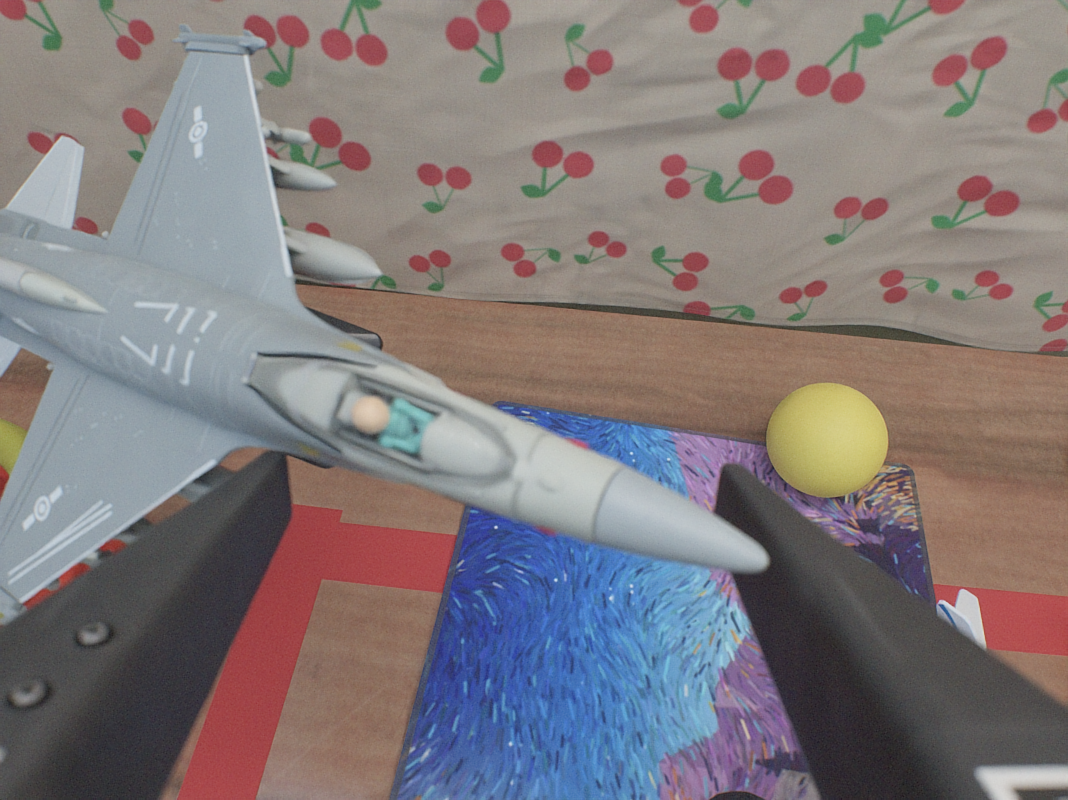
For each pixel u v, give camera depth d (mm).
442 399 109
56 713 62
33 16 402
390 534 414
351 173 460
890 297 507
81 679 66
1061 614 395
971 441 467
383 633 379
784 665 93
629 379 490
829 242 467
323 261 148
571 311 528
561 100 412
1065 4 348
